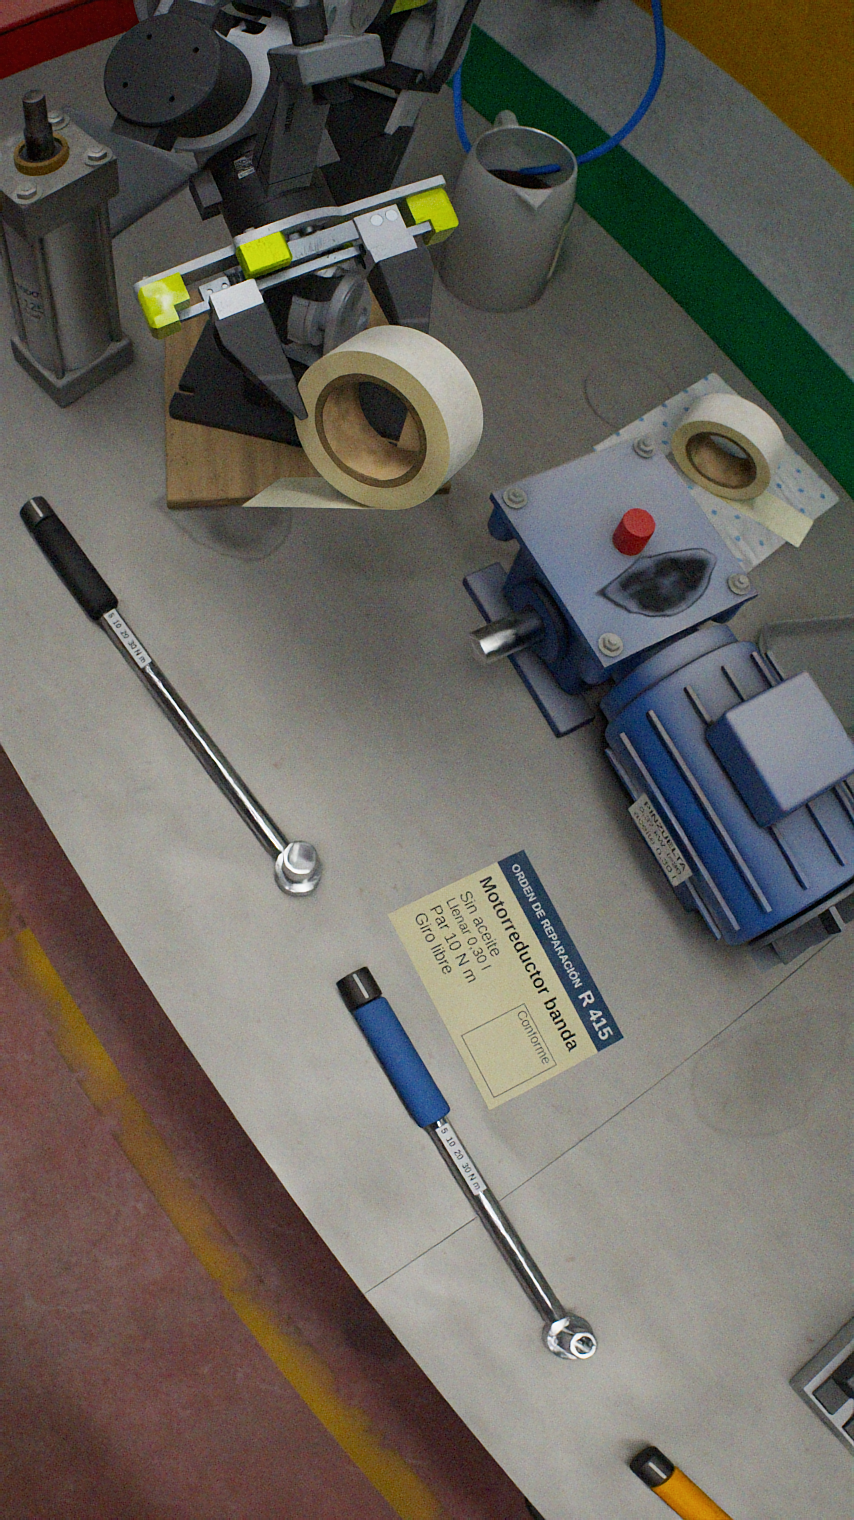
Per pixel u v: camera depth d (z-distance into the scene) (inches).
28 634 31.89
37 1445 54.55
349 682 32.73
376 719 32.50
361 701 32.61
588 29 33.43
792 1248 29.38
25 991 62.70
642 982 31.21
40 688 31.46
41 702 31.34
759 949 29.30
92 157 26.09
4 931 63.52
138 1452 55.34
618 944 31.45
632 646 28.37
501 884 31.50
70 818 30.47
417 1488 56.70
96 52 40.17
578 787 32.69
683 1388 27.81
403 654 33.22
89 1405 55.84
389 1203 28.52
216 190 19.96
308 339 30.10
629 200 37.74
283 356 20.60
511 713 33.10
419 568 34.14
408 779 32.09
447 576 34.18
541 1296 27.62
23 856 65.04
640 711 28.66
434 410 20.20
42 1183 59.51
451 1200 28.75
